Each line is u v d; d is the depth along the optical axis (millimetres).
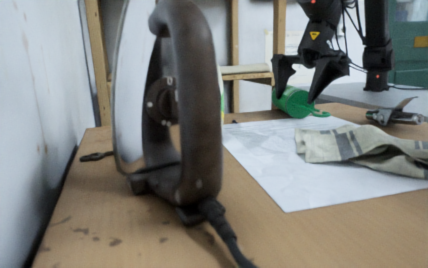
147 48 274
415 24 1988
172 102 273
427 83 2155
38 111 348
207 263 203
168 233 237
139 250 218
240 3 1584
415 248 210
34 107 333
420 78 2122
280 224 244
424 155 351
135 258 210
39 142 337
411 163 334
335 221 246
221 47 1607
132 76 278
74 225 253
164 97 276
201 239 228
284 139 467
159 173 296
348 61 525
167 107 279
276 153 406
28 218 273
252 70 1144
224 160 389
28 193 281
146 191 300
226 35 1600
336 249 212
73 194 310
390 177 321
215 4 1544
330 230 234
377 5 783
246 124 570
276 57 632
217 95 219
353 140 396
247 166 364
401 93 855
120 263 206
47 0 468
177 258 208
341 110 668
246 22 1618
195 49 206
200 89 210
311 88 549
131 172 298
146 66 275
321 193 292
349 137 411
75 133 591
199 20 212
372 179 318
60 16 572
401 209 260
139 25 273
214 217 221
